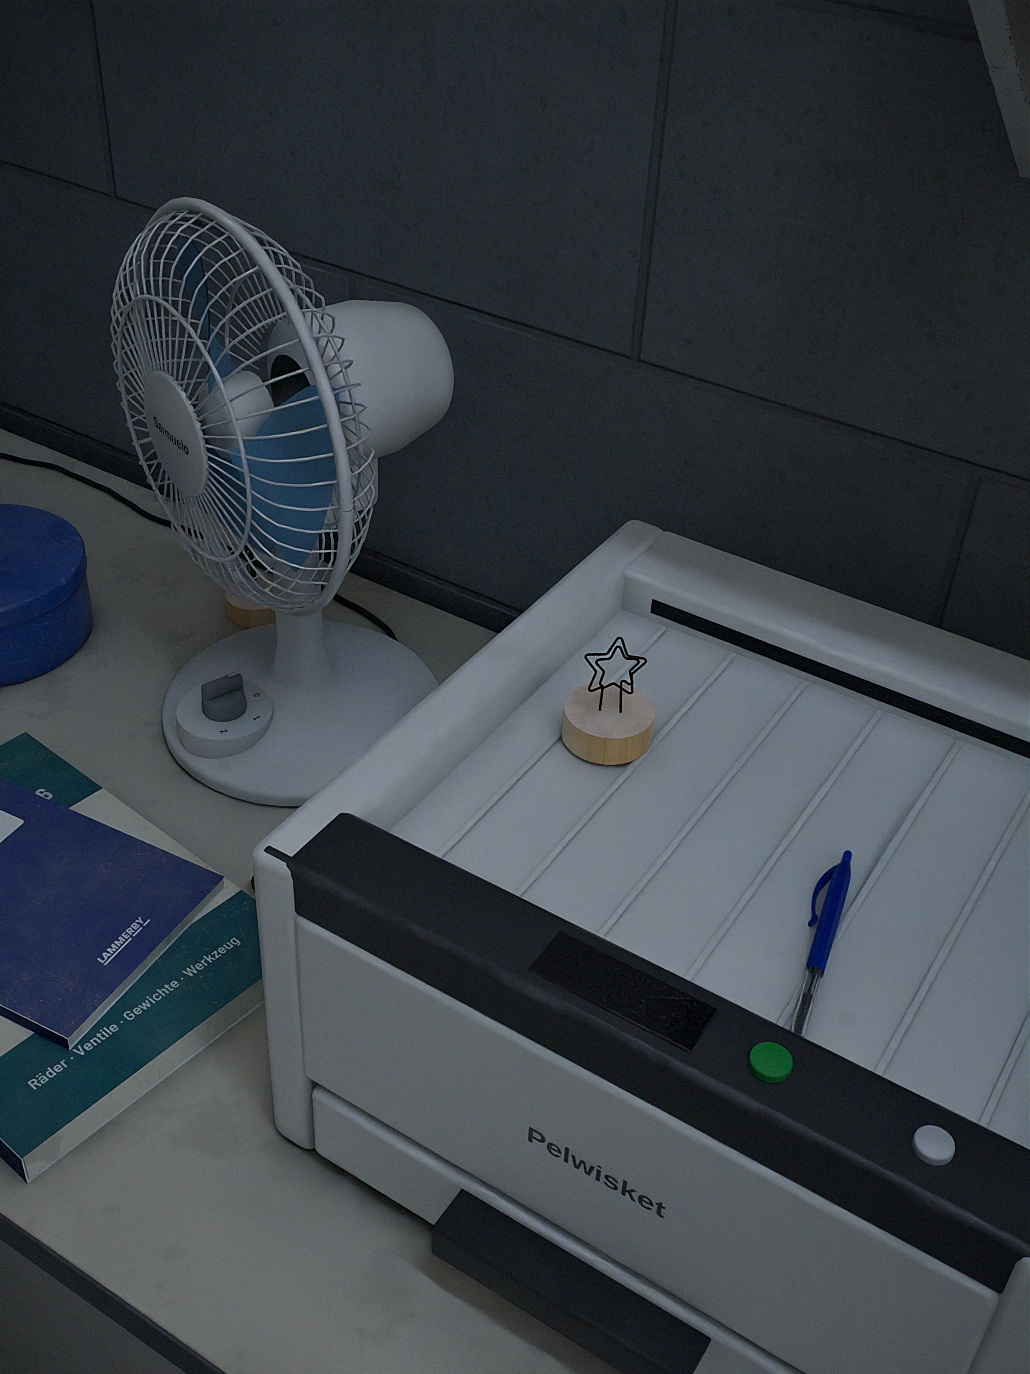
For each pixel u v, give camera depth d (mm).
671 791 787
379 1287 766
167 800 1048
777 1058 609
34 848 958
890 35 842
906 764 814
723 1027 625
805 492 1023
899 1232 583
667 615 902
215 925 927
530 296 1064
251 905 942
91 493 1371
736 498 1056
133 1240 780
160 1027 862
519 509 1173
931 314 910
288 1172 816
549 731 822
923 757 820
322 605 937
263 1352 736
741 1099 598
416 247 1098
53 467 1398
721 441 1039
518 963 648
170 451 932
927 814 782
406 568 1278
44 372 1412
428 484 1213
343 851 698
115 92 1183
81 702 1129
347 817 717
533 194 1020
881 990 685
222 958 906
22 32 1205
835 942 705
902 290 913
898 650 851
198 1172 814
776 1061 607
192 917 928
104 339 1341
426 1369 733
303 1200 803
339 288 1159
